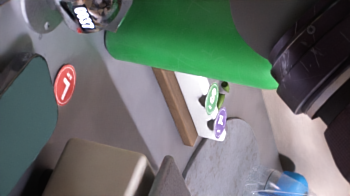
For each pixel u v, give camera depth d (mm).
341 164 380
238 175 1239
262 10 388
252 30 396
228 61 790
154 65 832
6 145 687
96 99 846
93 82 834
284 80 379
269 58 393
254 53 781
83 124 832
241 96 1209
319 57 365
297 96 378
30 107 708
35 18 720
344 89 370
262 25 390
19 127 699
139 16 823
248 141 1251
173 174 753
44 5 728
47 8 733
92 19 709
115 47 832
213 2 809
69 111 804
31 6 711
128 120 915
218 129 1024
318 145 1358
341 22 363
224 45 791
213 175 1150
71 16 707
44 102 725
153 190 735
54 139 790
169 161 746
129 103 910
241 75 791
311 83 370
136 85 916
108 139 883
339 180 1424
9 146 691
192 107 1007
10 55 705
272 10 383
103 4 703
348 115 368
